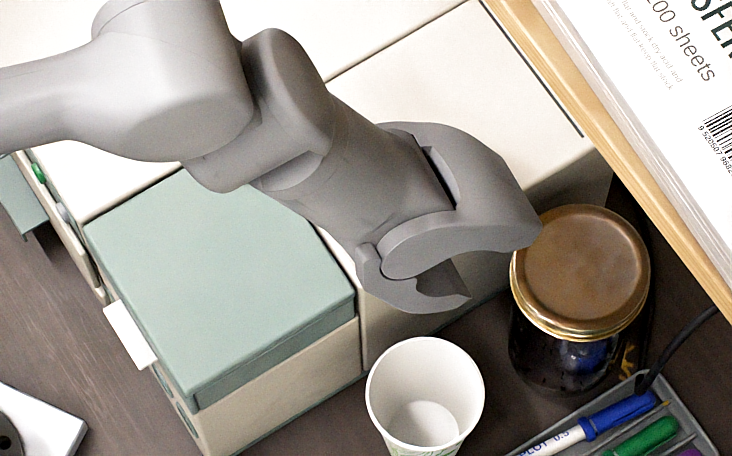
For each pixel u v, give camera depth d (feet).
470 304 4.423
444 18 4.102
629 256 3.920
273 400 4.160
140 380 4.454
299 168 3.163
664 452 4.317
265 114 3.000
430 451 4.001
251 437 4.300
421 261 3.461
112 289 4.088
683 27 2.817
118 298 4.066
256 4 4.129
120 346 4.489
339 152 3.169
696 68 2.790
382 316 4.105
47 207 4.240
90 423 4.417
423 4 4.117
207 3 2.884
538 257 3.925
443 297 3.620
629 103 2.773
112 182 3.973
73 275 4.563
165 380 4.115
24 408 4.377
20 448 4.309
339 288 3.865
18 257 4.586
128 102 2.797
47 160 3.997
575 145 3.974
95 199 3.959
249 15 4.119
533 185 3.951
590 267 3.913
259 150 3.040
